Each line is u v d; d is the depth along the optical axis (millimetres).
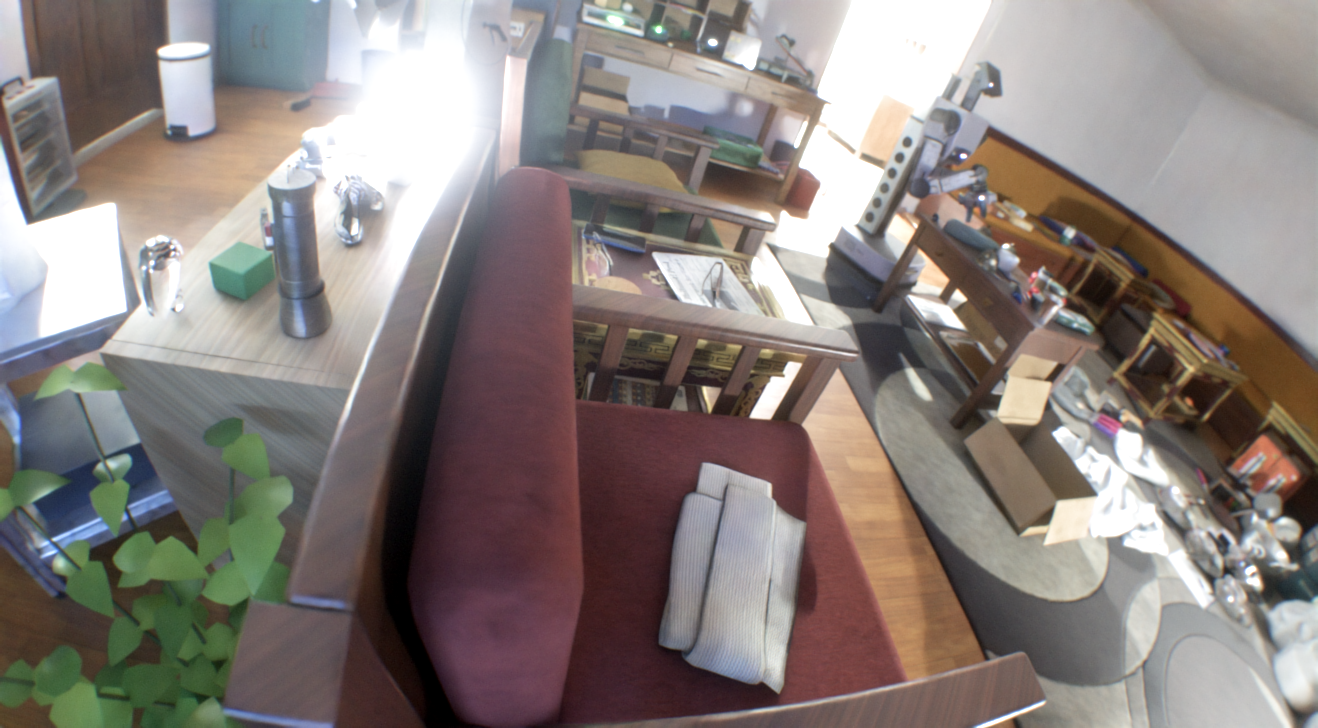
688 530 773
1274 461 2287
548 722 399
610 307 866
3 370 453
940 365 2427
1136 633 1407
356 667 188
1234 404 3205
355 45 3010
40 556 593
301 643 172
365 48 3039
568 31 3235
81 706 247
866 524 1504
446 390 361
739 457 950
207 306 528
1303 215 3052
